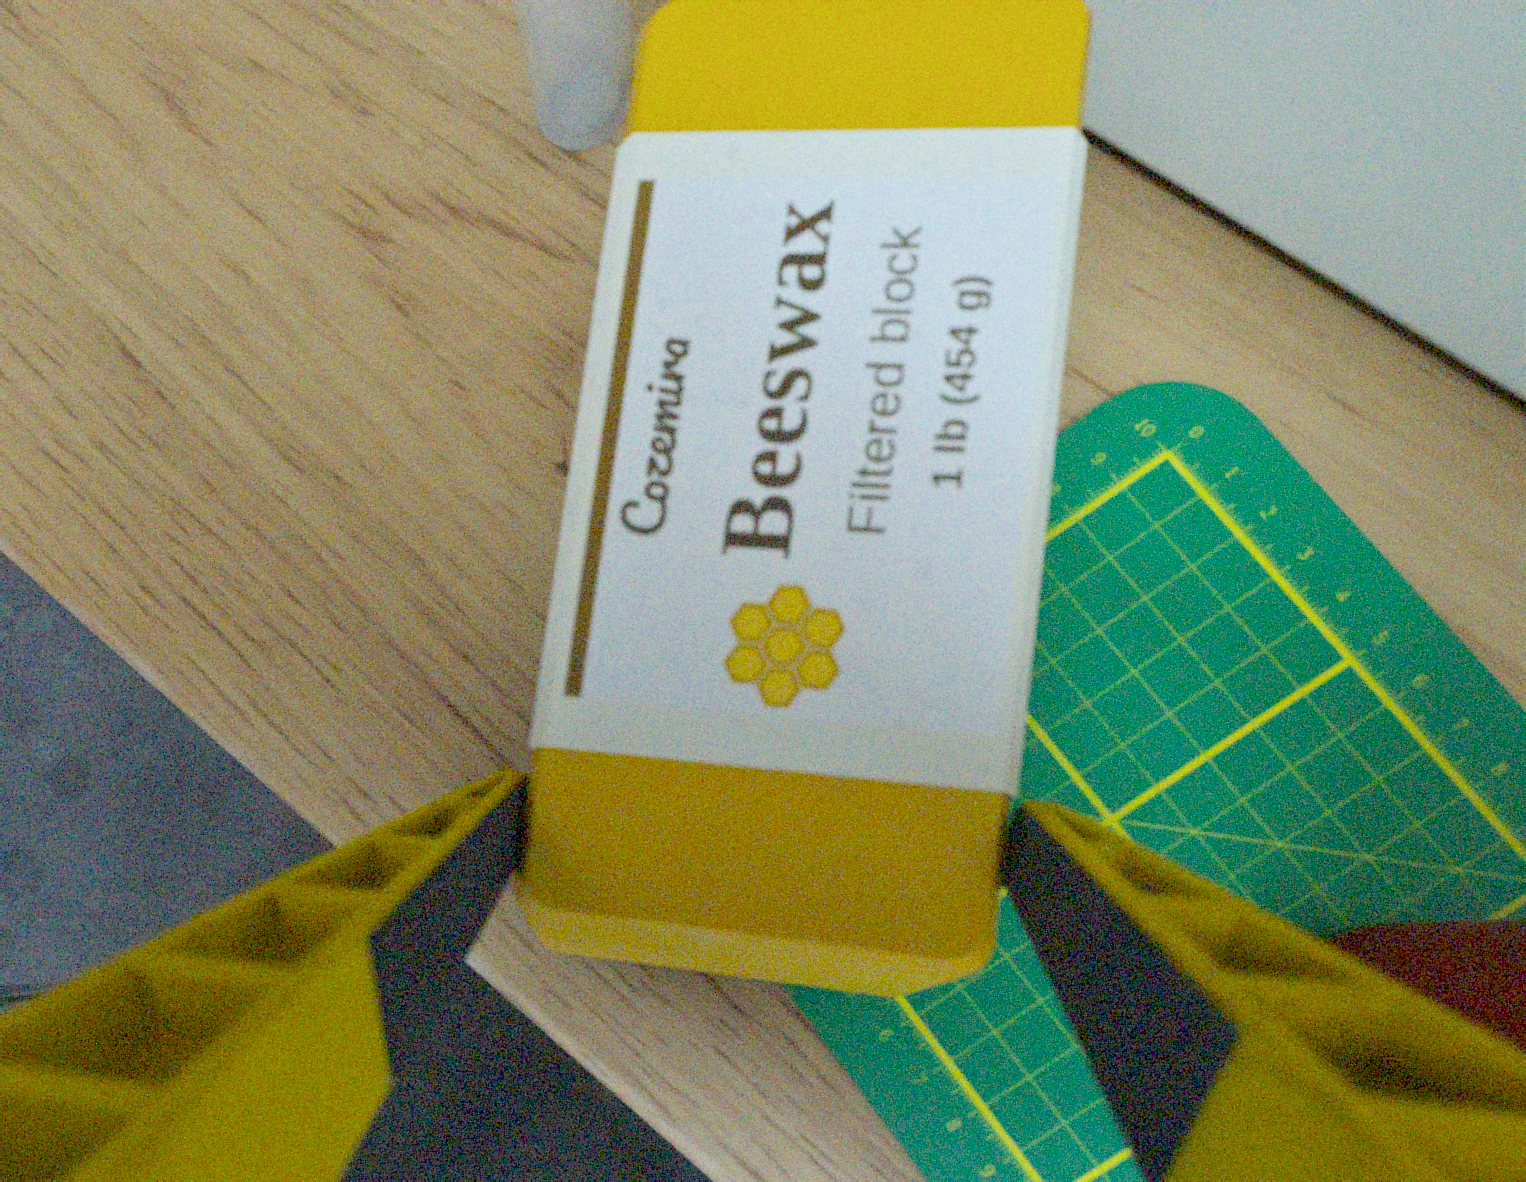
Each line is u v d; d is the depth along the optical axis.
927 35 0.109
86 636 1.167
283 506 0.167
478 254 0.165
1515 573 0.140
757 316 0.109
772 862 0.103
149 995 0.064
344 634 0.164
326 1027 0.063
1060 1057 0.141
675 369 0.110
